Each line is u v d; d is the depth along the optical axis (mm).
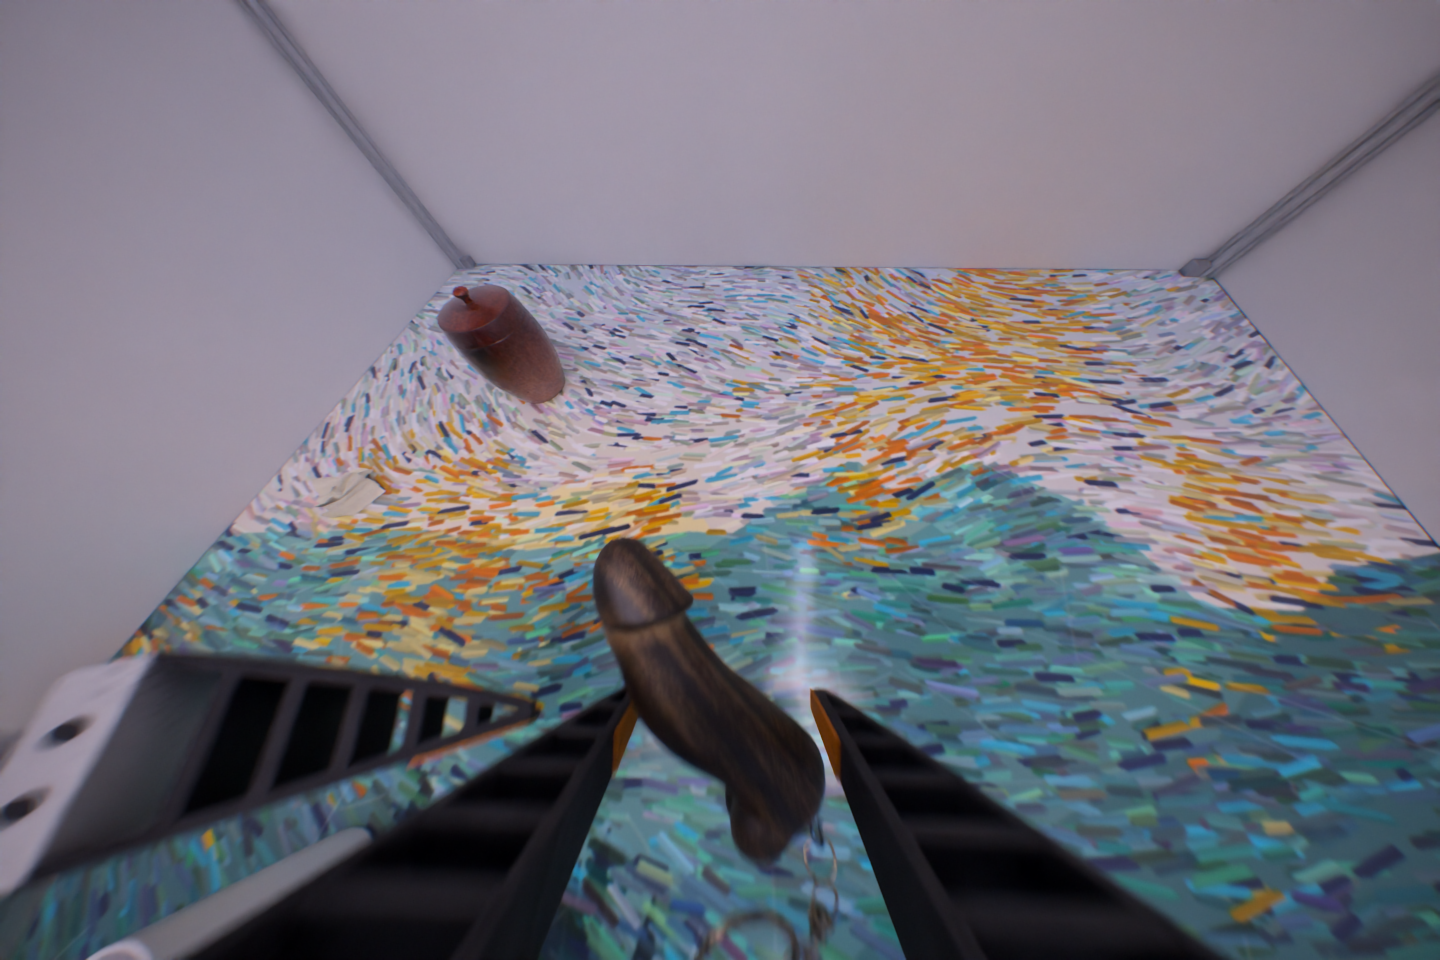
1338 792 229
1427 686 250
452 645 327
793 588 323
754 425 419
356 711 74
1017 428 384
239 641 347
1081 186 418
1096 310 460
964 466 368
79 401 319
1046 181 419
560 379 463
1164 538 315
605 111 427
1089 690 267
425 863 53
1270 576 293
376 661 326
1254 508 320
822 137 416
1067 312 463
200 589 380
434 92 437
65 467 316
